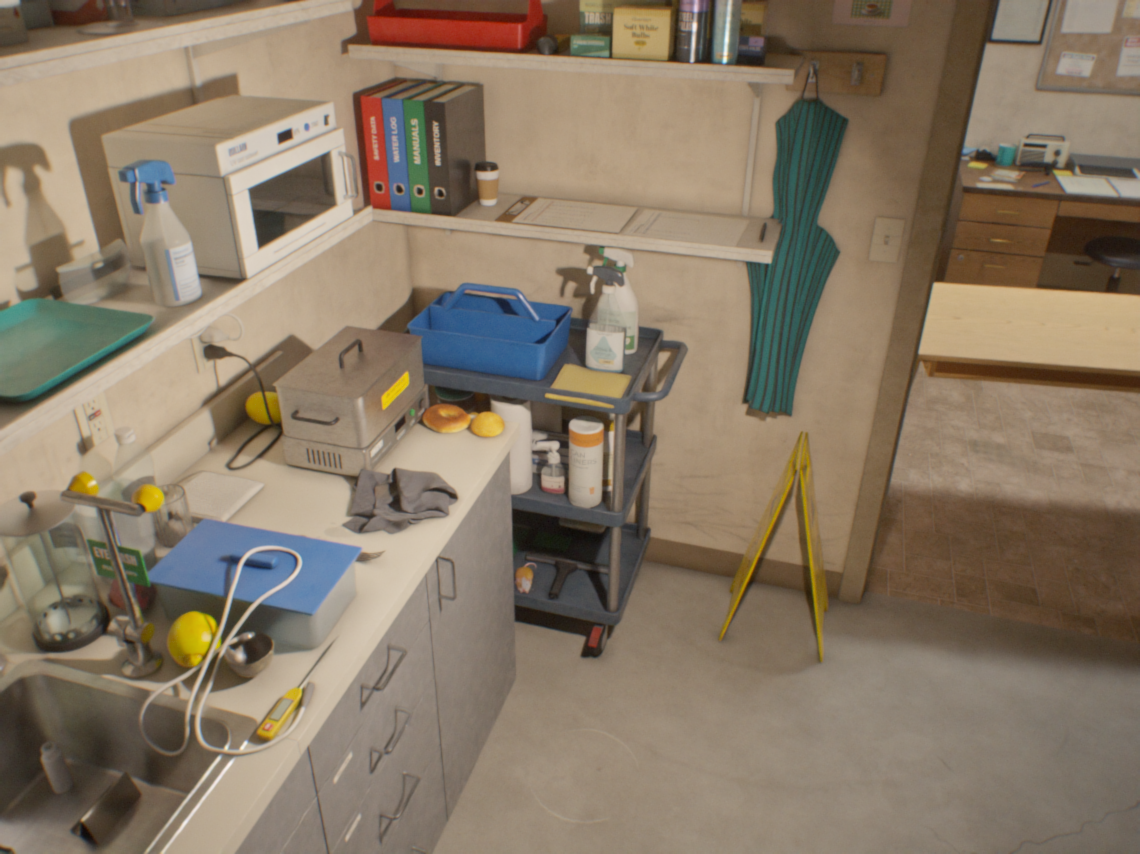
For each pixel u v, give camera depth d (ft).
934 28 6.846
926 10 6.807
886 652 8.856
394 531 5.598
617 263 7.961
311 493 5.960
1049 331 9.408
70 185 4.985
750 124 7.560
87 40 4.029
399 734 5.334
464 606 6.448
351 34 7.464
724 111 7.572
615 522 7.962
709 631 9.092
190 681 4.545
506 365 7.819
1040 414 12.909
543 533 9.632
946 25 6.814
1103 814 7.315
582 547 9.495
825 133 7.340
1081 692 8.429
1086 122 14.904
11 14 3.866
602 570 9.101
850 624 9.191
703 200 7.975
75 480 4.199
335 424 5.910
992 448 12.113
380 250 8.504
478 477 6.133
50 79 4.758
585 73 7.759
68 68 3.663
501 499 6.889
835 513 9.068
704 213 7.944
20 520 4.387
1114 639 9.029
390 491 5.940
